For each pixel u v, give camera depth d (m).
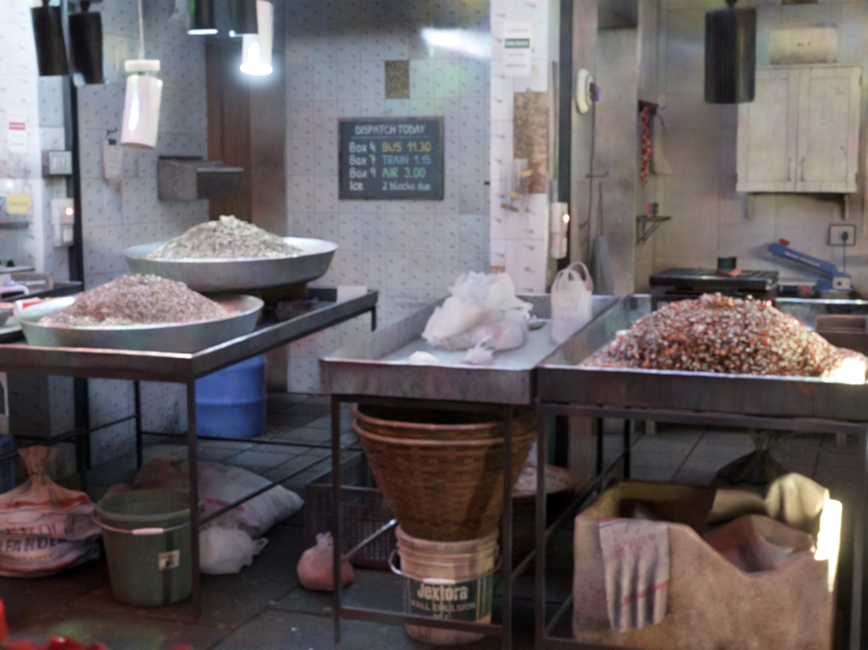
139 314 4.135
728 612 3.400
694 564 3.422
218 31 6.886
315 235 7.719
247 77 7.744
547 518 4.273
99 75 3.984
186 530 4.042
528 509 4.214
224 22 6.944
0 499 4.398
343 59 7.522
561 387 3.392
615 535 3.464
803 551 3.451
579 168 5.249
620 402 3.345
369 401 3.596
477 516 3.643
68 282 5.387
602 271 5.302
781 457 6.109
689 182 6.931
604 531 3.474
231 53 7.761
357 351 3.863
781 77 6.430
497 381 3.430
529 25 4.692
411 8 7.344
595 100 5.171
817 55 6.375
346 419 7.040
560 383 3.391
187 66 6.597
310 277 4.737
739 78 3.653
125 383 6.171
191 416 3.841
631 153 6.419
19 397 5.661
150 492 4.271
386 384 3.538
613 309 4.328
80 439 5.435
